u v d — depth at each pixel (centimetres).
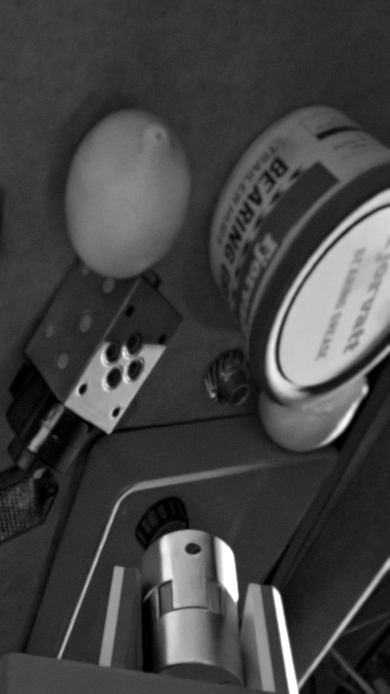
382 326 41.5
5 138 33.7
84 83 33.5
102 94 34.2
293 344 39.4
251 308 39.1
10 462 48.5
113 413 41.5
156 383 49.2
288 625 80.7
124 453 49.0
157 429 51.5
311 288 36.9
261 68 36.6
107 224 32.7
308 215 35.4
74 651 69.4
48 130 34.3
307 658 78.9
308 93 38.7
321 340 40.1
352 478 69.6
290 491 59.6
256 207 38.3
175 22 33.3
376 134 42.5
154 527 57.7
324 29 36.6
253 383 53.5
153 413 51.2
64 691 16.6
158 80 34.8
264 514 62.5
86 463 51.2
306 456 53.3
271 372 40.1
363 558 69.8
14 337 41.6
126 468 48.1
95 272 35.9
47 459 40.9
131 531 59.4
